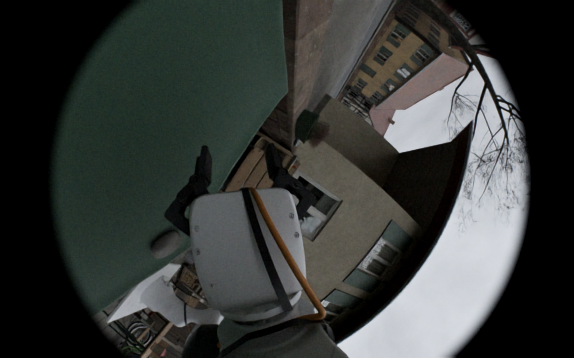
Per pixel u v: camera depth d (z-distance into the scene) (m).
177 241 0.279
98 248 0.081
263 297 0.071
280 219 0.108
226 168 0.420
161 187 0.196
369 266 2.746
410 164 4.484
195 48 0.100
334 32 1.581
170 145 0.171
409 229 2.510
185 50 0.092
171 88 0.114
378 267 2.746
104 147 0.069
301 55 0.355
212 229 0.087
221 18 0.089
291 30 0.241
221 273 0.073
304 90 0.661
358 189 2.519
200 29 0.084
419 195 3.352
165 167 0.184
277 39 0.189
